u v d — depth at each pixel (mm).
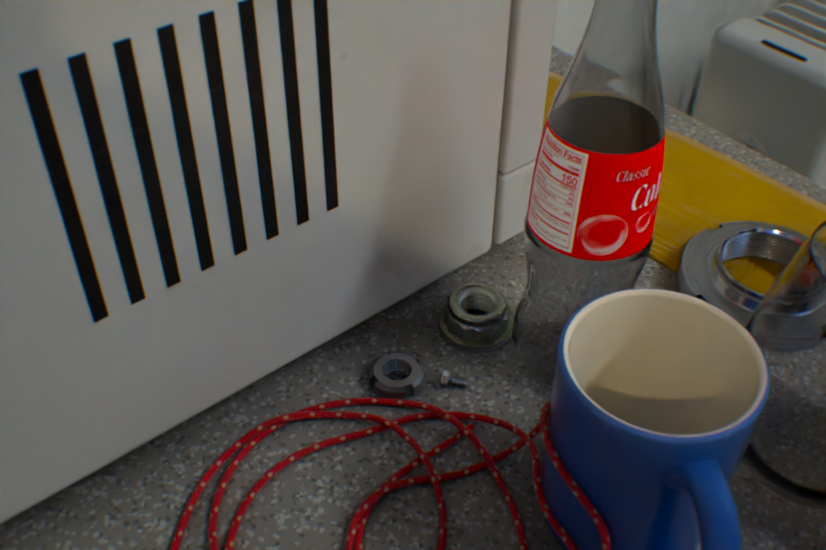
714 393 384
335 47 366
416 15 386
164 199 349
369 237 442
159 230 355
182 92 329
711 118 1457
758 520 405
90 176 322
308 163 389
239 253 390
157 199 346
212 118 344
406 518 404
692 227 558
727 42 1375
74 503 406
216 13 322
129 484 414
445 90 423
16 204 309
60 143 308
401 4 377
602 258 403
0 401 347
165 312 380
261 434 433
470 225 492
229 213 374
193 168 350
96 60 301
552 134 386
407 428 441
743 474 424
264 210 386
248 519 402
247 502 405
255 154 367
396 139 418
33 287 330
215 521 397
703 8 1578
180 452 428
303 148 383
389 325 494
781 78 1328
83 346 360
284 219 397
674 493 338
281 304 425
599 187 381
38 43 285
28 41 282
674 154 616
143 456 426
